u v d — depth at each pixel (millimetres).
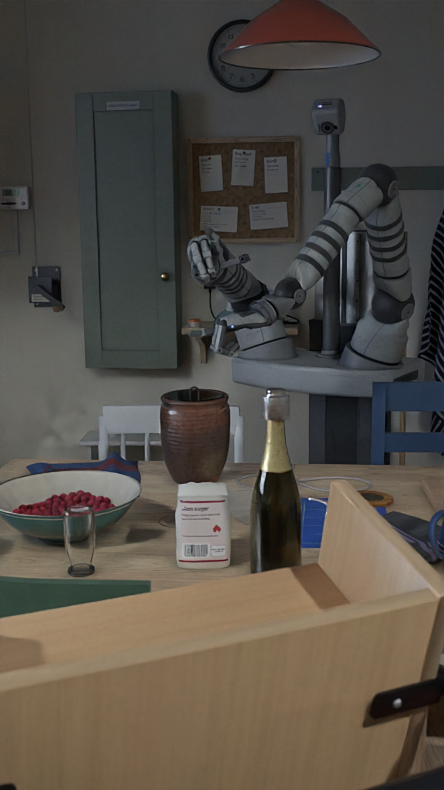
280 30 1569
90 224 3559
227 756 762
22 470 2227
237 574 1564
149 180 3508
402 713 831
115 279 3599
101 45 3568
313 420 2925
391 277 2412
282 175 3574
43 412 3892
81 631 850
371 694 801
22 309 3814
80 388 3853
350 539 916
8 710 647
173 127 3481
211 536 1575
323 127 2555
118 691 681
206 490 1575
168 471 2204
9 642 826
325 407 2891
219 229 3637
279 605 912
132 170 3508
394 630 775
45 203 3716
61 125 3647
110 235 3567
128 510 1913
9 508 1784
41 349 3839
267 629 725
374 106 3498
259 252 3657
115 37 3556
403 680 810
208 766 758
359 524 897
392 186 2207
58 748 682
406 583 828
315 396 2906
